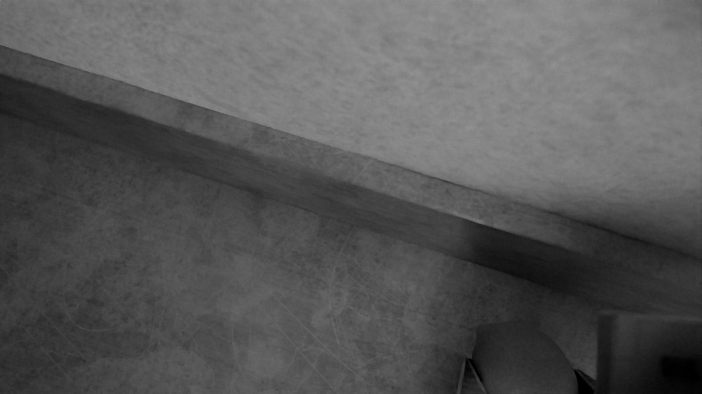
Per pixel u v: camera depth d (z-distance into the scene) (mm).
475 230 365
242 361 426
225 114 370
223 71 313
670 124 227
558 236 347
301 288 440
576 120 246
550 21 194
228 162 400
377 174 358
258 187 437
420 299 437
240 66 301
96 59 355
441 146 313
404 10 214
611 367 235
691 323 238
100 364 427
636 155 257
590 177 291
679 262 342
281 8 238
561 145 270
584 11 185
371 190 357
